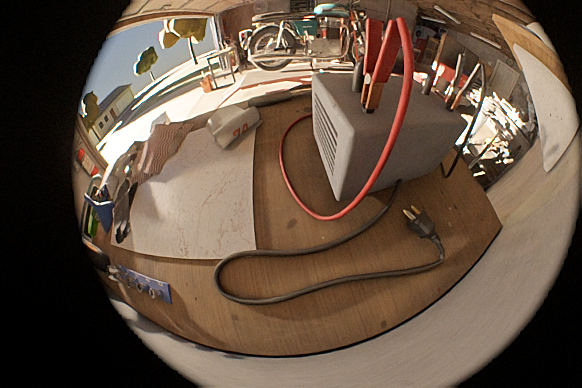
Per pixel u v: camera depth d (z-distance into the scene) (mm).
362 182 176
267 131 307
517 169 497
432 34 4007
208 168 236
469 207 202
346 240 173
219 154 259
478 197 214
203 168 236
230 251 154
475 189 227
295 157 263
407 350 51
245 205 199
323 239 179
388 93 161
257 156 262
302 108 368
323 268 156
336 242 170
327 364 59
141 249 104
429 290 127
